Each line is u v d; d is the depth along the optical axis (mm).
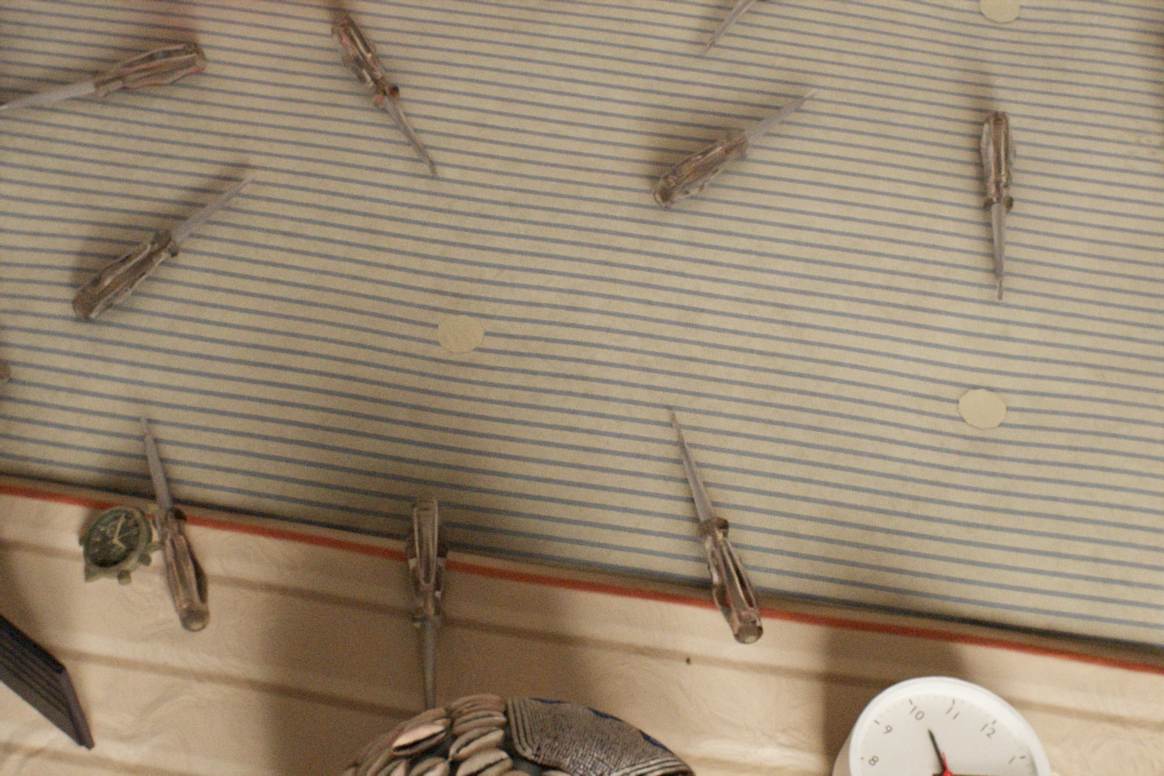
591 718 865
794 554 1082
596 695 1021
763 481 1110
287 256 1192
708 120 1276
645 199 1233
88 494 1078
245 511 1083
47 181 1221
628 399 1141
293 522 1075
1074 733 1019
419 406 1132
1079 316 1195
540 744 832
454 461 1110
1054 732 1019
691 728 1012
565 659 1032
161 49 1262
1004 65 1324
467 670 1026
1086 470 1126
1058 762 1009
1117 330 1190
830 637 1048
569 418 1131
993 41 1341
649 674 1029
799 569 1077
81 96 1264
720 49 1315
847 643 1046
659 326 1175
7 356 1138
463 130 1262
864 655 1042
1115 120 1292
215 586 1048
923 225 1230
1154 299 1206
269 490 1092
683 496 1101
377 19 1319
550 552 1076
